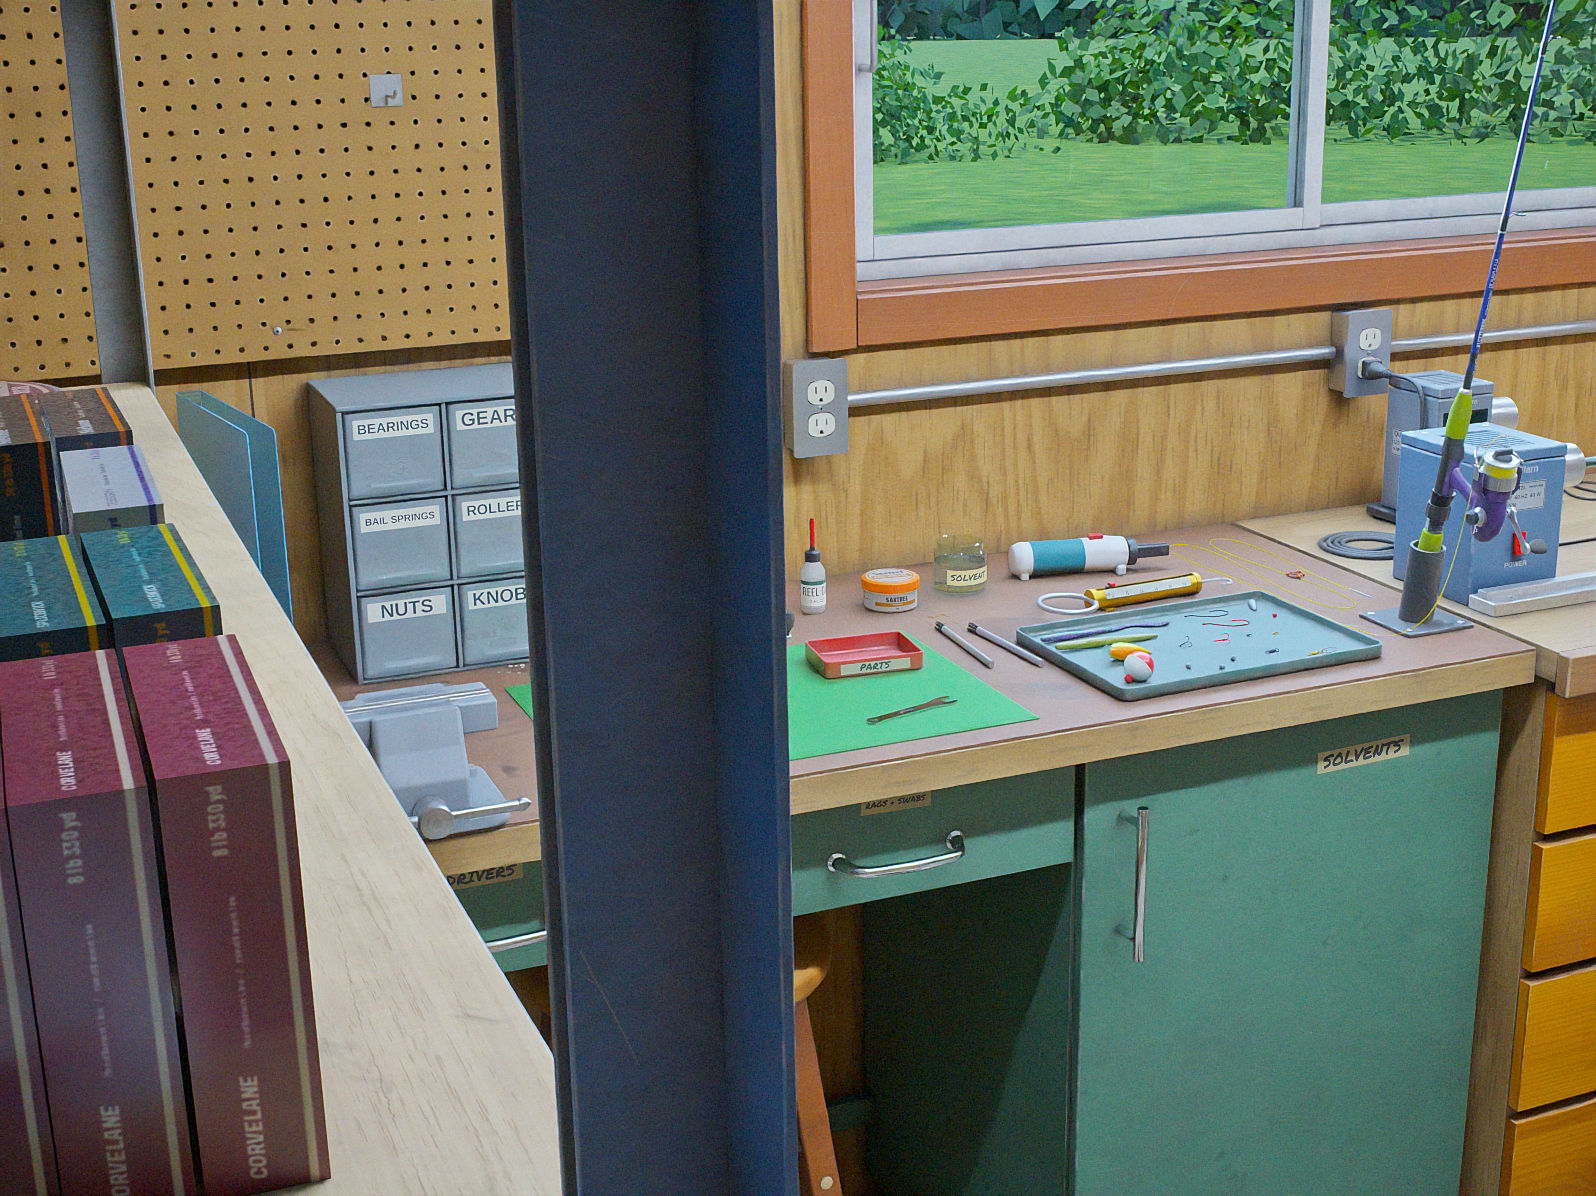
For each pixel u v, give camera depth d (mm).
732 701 388
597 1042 408
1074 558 2516
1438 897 2312
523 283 376
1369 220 2837
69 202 2087
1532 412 2922
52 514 830
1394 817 2255
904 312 2490
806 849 1985
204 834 470
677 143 367
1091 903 2126
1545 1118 2410
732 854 400
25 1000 463
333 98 2160
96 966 470
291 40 2128
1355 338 2714
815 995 2713
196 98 2108
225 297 2170
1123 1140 2227
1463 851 2308
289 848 479
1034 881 2212
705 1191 427
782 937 381
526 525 389
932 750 1972
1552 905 2323
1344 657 2185
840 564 2561
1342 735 2197
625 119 362
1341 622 2331
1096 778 2087
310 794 746
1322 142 2749
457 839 1805
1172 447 2704
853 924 2707
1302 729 2173
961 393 2540
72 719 504
